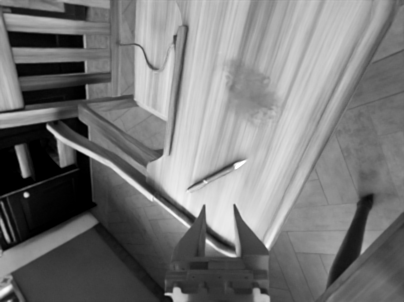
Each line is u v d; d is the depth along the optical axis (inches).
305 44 9.32
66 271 92.46
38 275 89.31
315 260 47.25
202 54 12.39
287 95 10.40
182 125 14.97
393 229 10.56
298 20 9.20
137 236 92.91
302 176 10.70
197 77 13.06
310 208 44.34
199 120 13.98
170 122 15.07
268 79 10.68
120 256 101.51
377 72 31.97
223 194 14.70
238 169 13.37
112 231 107.07
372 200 37.39
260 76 10.87
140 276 96.47
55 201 90.05
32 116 21.97
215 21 11.34
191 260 7.73
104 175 93.53
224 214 15.22
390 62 30.85
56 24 20.36
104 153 21.87
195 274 7.28
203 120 13.79
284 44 9.80
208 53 12.15
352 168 37.69
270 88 10.76
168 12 22.87
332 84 9.20
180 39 12.51
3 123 20.62
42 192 84.03
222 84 12.24
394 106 32.03
